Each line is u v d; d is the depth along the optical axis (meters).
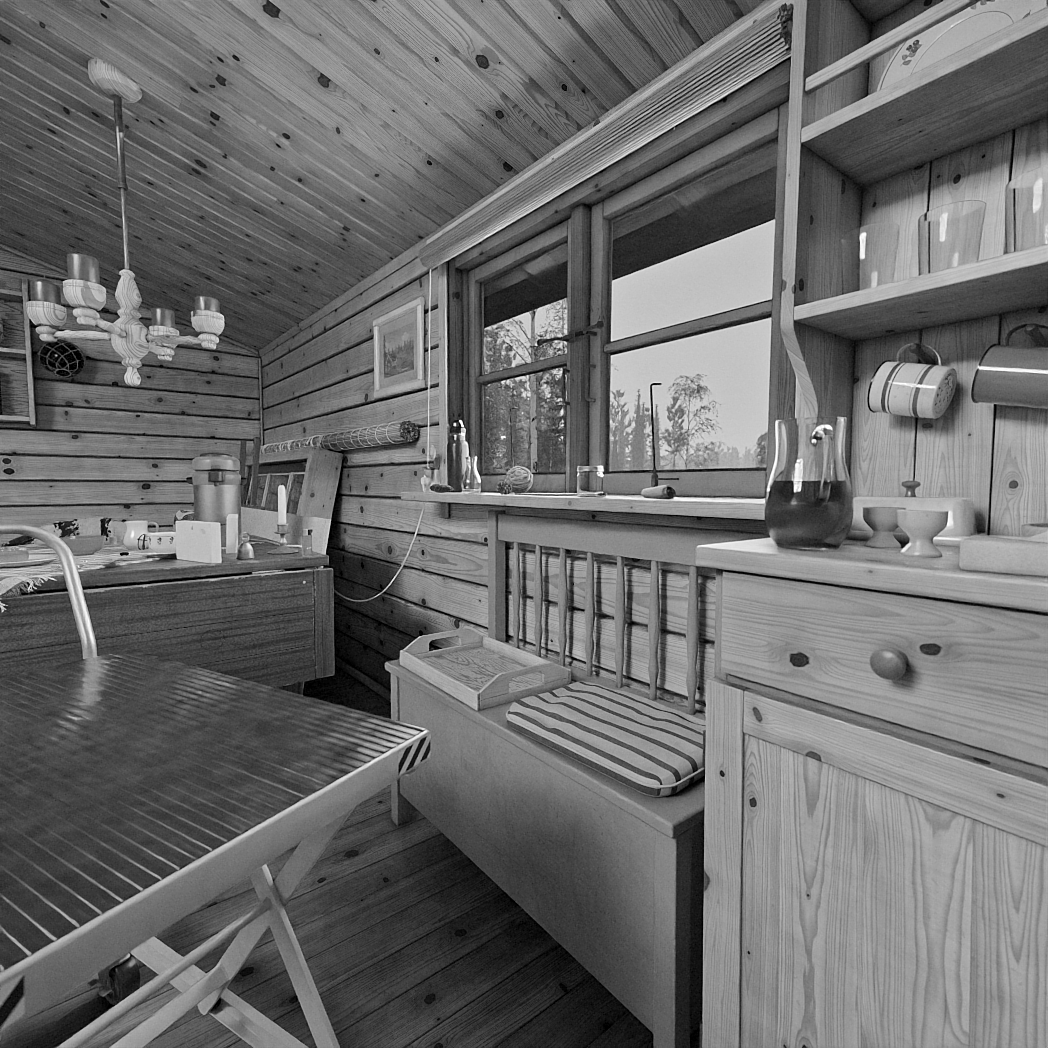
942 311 0.808
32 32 1.602
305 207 2.099
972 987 0.573
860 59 0.774
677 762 0.938
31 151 2.177
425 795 1.480
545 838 1.104
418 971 1.133
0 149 2.217
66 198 2.465
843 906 0.663
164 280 3.090
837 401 0.946
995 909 0.556
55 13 1.519
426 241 2.103
